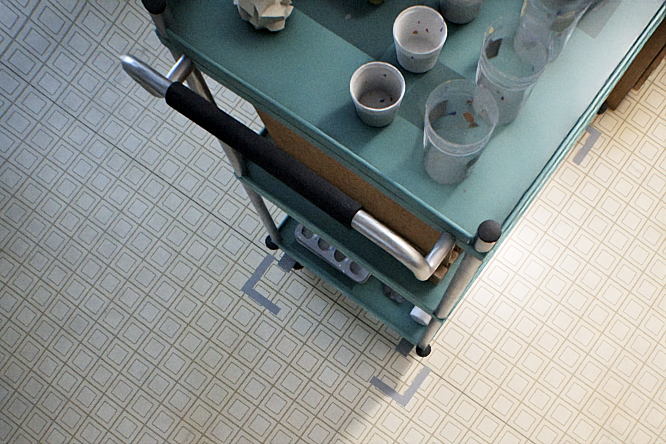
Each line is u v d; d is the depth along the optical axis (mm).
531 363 1443
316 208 937
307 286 1455
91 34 1508
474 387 1437
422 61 564
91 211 1468
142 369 1434
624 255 1469
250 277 1455
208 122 495
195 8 595
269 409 1428
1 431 1418
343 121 585
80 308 1446
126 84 1499
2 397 1425
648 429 1431
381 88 582
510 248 1468
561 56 593
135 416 1424
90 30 1509
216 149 1484
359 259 913
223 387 1432
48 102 1492
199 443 1419
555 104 589
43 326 1441
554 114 588
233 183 1477
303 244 1279
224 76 579
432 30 573
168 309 1447
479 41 594
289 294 1453
